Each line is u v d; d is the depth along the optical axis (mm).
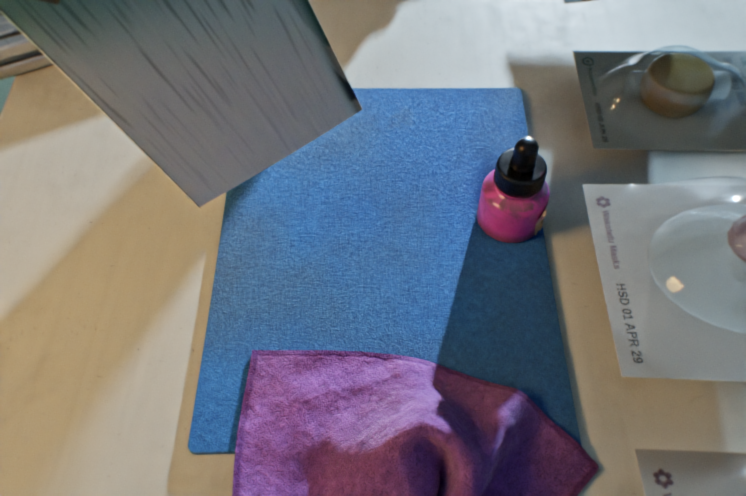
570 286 568
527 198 551
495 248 583
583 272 576
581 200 616
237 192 614
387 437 461
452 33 734
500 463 479
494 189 563
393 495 450
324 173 626
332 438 487
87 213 605
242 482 473
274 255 578
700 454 441
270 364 522
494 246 584
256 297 556
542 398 512
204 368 523
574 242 592
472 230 593
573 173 632
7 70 684
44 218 602
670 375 461
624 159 641
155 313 553
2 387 521
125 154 642
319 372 519
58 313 553
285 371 518
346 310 550
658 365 465
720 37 727
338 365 522
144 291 564
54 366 529
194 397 515
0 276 571
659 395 519
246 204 607
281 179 622
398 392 498
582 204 613
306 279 565
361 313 549
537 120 668
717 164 638
